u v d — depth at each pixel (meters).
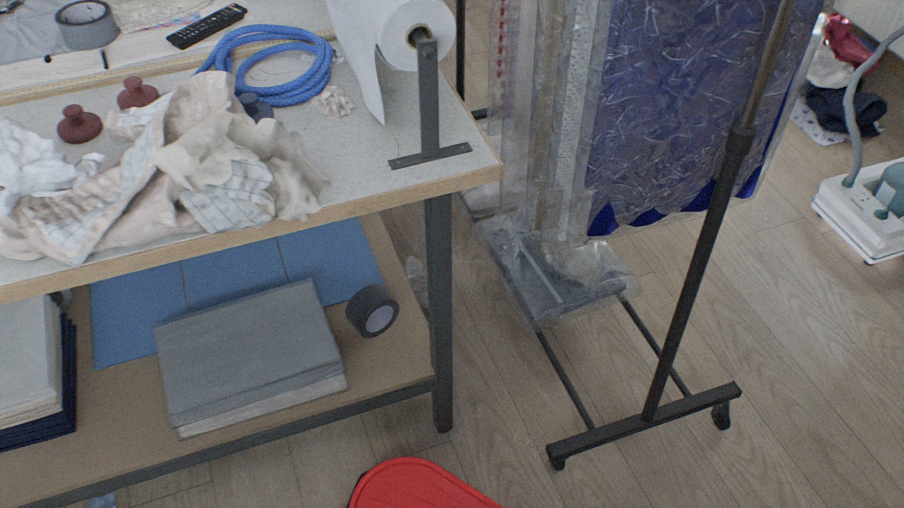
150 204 1.082
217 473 1.855
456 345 2.116
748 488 1.827
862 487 1.829
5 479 1.566
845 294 2.241
